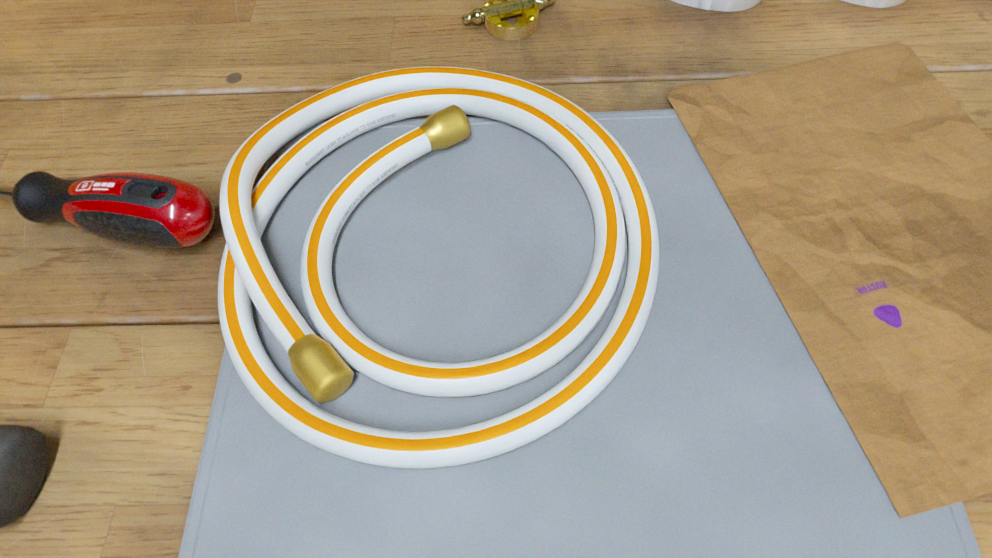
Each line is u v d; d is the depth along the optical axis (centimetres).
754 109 40.8
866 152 38.8
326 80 44.1
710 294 34.3
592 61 44.1
